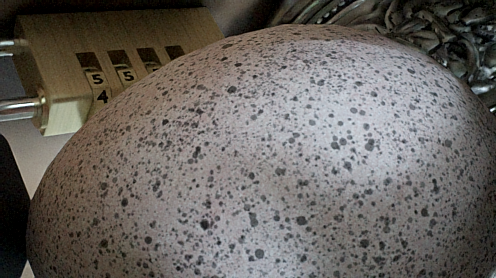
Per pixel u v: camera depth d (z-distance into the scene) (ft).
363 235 0.288
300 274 0.288
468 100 0.334
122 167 0.316
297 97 0.303
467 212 0.305
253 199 0.290
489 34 0.496
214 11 0.590
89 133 0.346
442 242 0.298
